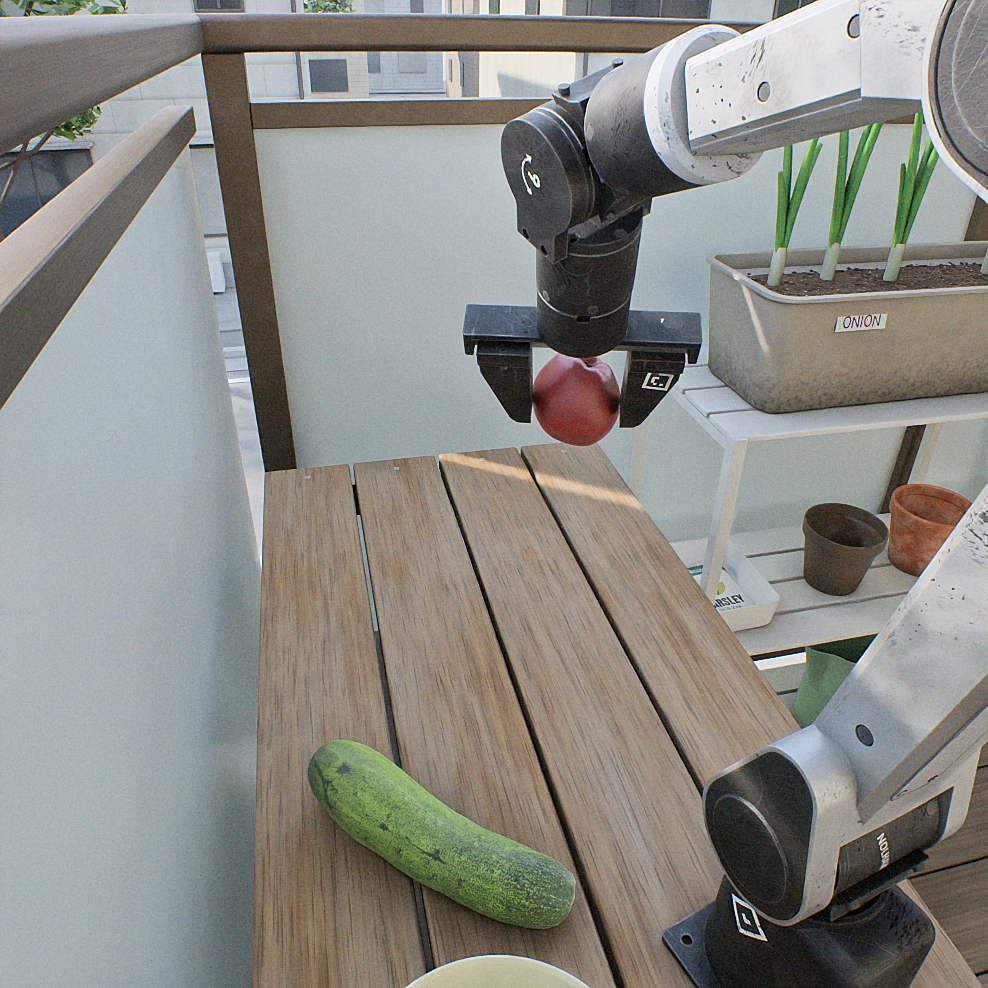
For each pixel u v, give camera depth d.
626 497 0.777
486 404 1.031
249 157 0.801
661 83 0.292
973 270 0.948
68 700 0.293
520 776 0.493
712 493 1.198
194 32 0.654
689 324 0.494
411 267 0.916
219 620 0.665
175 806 0.437
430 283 0.931
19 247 0.306
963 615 0.225
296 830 0.457
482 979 0.326
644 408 0.549
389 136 0.838
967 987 0.383
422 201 0.881
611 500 0.772
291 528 0.723
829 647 1.273
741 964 0.361
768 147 0.298
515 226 0.919
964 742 0.255
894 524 1.108
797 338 0.793
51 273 0.296
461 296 0.948
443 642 0.596
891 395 0.872
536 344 0.509
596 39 0.806
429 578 0.663
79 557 0.325
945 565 0.227
